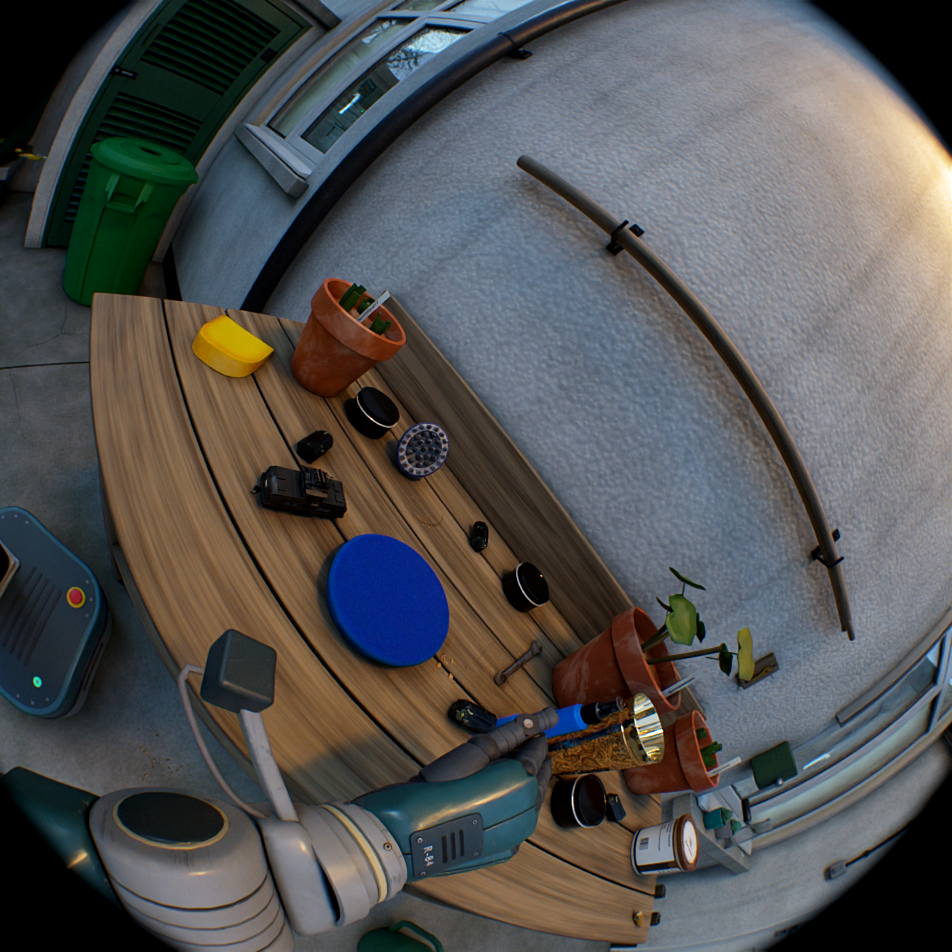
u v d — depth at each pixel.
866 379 0.303
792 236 0.320
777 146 0.261
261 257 0.807
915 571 0.245
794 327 0.364
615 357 0.509
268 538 0.264
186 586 0.176
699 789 0.260
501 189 0.520
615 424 0.527
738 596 0.469
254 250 0.820
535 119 0.454
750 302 0.393
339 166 0.558
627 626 0.379
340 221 0.673
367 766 0.182
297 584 0.259
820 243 0.292
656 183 0.408
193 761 0.393
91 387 0.166
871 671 0.292
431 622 0.318
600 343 0.514
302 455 0.356
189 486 0.223
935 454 0.211
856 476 0.339
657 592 0.535
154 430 0.215
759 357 0.406
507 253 0.544
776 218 0.325
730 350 0.388
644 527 0.532
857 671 0.318
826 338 0.335
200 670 0.072
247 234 0.832
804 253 0.317
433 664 0.310
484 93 0.472
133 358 0.219
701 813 0.469
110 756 0.220
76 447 0.556
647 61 0.302
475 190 0.539
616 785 0.334
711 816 0.436
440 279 0.602
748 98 0.238
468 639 0.373
